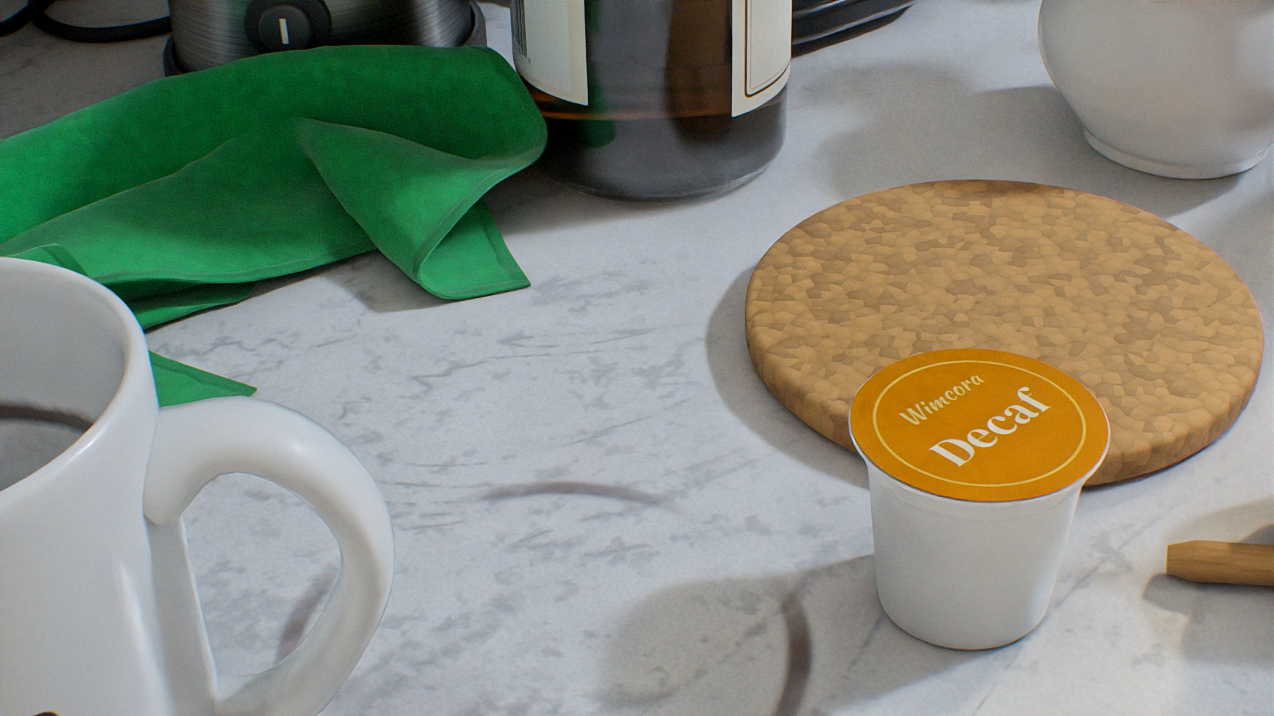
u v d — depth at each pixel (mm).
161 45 627
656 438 428
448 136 529
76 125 515
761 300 457
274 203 509
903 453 346
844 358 434
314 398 445
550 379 449
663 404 439
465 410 439
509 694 358
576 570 389
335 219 504
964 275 464
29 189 505
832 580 384
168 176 511
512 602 381
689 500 408
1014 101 569
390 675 364
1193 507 399
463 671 364
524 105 516
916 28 618
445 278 487
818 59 598
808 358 435
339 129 508
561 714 353
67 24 634
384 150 500
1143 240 476
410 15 545
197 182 509
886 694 355
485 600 382
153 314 469
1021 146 544
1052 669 359
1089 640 365
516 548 396
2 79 610
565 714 353
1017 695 353
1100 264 466
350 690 360
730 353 456
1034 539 346
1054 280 461
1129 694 352
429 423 435
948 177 529
